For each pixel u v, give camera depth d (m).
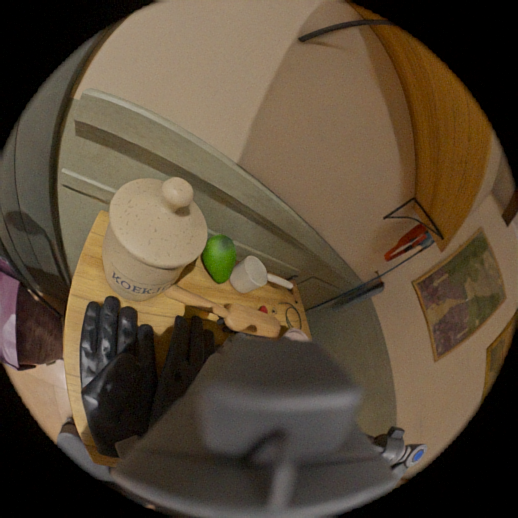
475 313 0.328
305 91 0.129
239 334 0.194
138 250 0.113
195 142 0.161
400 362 0.714
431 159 0.146
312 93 0.131
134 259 0.121
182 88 0.108
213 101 0.132
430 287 0.713
